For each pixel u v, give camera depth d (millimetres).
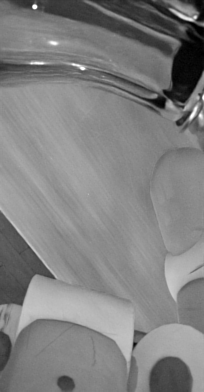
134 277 280
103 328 64
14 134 255
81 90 221
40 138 249
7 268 1691
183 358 64
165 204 118
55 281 70
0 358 76
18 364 53
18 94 238
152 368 65
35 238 298
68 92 225
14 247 1602
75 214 270
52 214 279
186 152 120
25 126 248
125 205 251
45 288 67
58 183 262
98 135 232
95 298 68
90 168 246
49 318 63
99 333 61
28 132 250
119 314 66
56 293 66
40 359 54
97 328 63
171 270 117
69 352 55
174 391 61
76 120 232
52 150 250
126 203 250
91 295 68
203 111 139
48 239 293
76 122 233
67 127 237
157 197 121
